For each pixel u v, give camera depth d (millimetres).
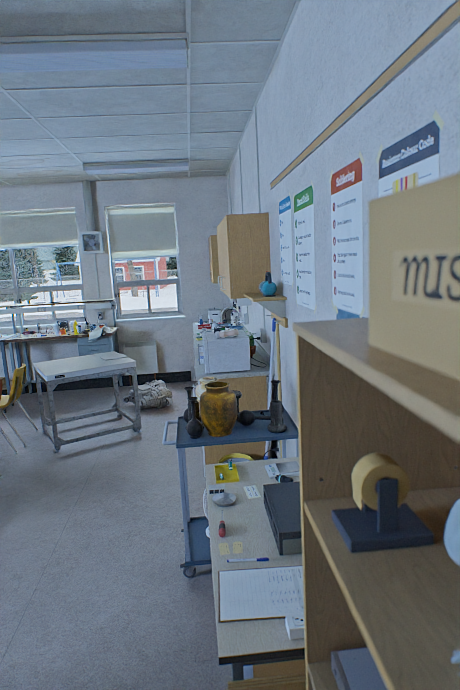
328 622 1047
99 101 3389
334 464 982
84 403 6235
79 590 2615
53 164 5336
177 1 2155
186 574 2661
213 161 5658
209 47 2637
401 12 1241
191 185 6614
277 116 2904
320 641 1054
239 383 3649
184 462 2956
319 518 919
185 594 2537
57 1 2099
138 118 3836
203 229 6731
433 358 507
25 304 6543
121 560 2861
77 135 4226
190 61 2806
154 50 2461
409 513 879
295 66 2382
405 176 1278
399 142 1300
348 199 1737
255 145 3846
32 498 3706
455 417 365
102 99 3353
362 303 1667
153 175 6321
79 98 3310
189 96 3382
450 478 1009
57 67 2598
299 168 2444
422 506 941
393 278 582
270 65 2917
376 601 692
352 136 1658
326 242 2056
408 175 1261
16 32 2350
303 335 856
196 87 3232
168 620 2358
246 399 3676
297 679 1299
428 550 803
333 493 993
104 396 6518
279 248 3130
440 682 557
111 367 4752
